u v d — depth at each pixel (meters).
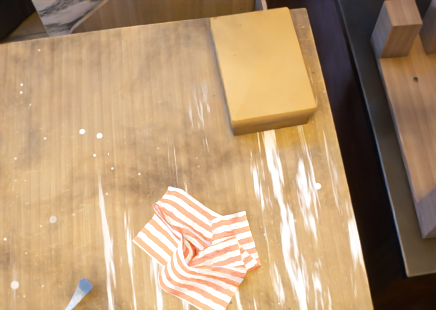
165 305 0.733
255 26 0.827
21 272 0.749
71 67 0.867
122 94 0.848
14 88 0.854
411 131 0.808
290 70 0.799
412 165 0.788
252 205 0.783
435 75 0.843
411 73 0.844
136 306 0.732
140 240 0.764
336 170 0.801
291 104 0.779
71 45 0.882
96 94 0.849
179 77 0.858
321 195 0.788
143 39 0.884
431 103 0.825
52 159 0.810
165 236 0.764
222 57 0.807
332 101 1.177
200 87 0.852
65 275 0.747
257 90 0.787
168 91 0.849
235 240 0.747
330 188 0.791
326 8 1.128
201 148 0.815
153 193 0.790
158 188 0.793
